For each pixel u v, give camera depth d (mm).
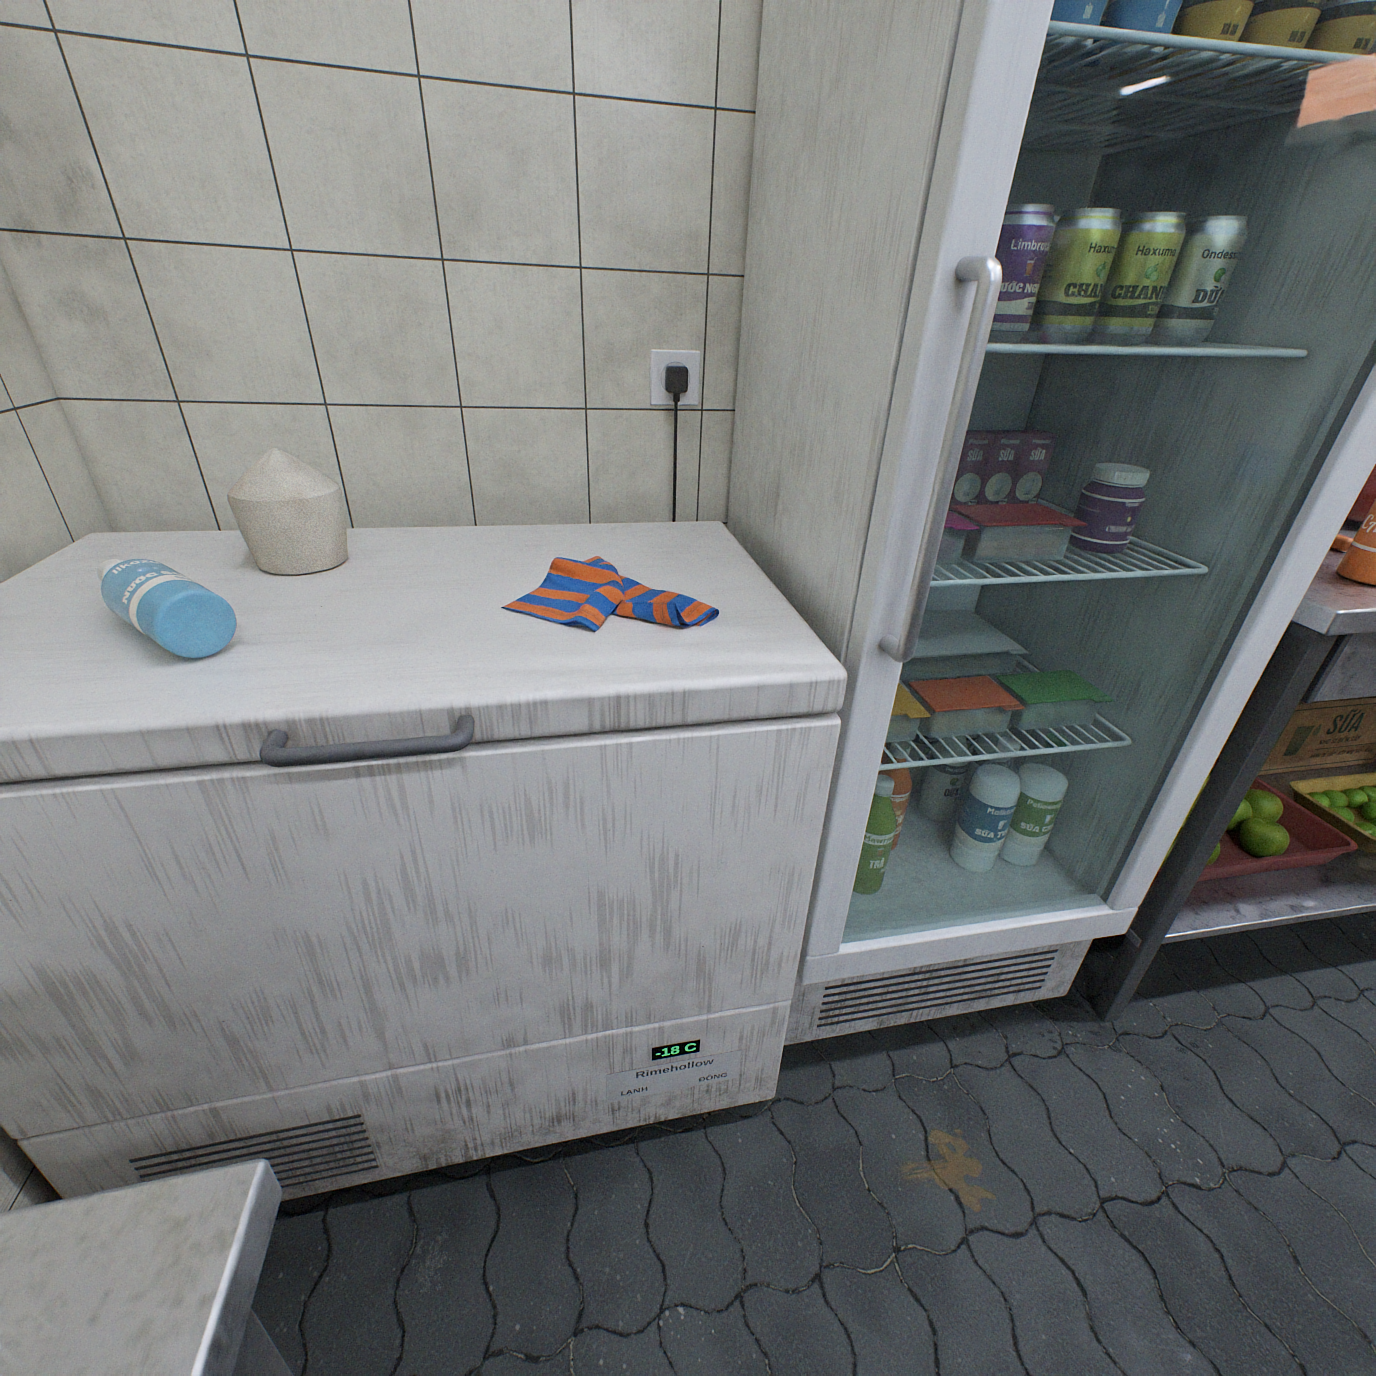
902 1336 901
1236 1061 1249
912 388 621
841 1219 1008
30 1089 757
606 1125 1035
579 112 953
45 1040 728
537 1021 882
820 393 812
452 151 946
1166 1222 1026
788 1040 1182
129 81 855
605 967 857
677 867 797
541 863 750
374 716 621
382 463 1119
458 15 883
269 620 759
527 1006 863
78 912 659
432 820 692
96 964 694
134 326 970
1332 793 1524
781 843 813
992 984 1227
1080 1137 1122
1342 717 1596
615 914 814
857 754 825
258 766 630
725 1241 979
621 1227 989
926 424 637
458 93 919
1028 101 528
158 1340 280
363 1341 878
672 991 909
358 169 935
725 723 723
